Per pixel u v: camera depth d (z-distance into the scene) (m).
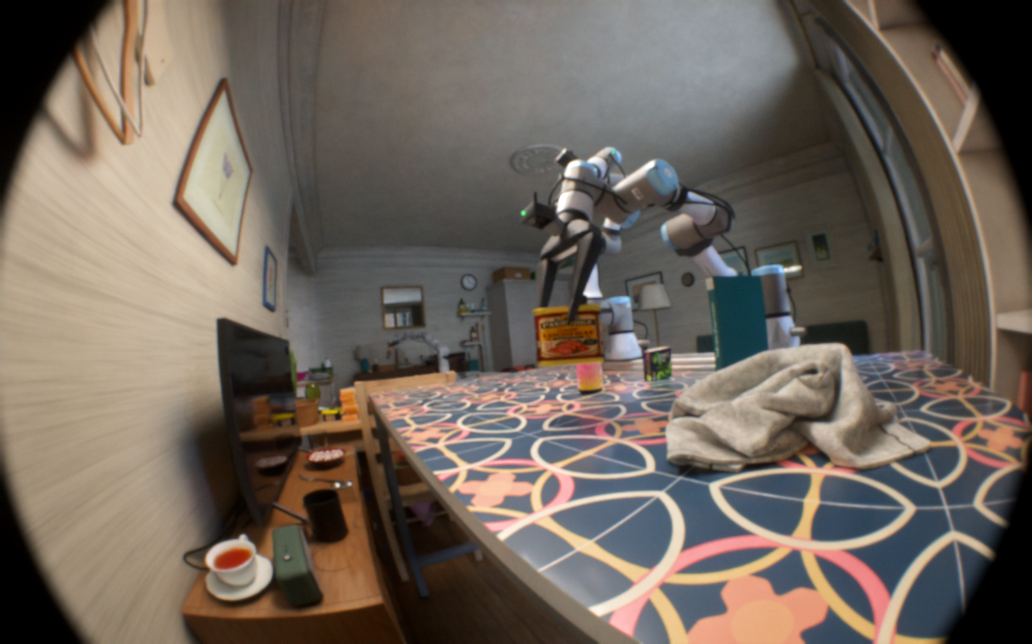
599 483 0.219
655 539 0.134
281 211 1.399
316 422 1.254
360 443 1.301
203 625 0.137
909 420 0.108
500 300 4.480
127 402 0.201
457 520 0.262
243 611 0.201
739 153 1.976
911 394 0.142
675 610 0.079
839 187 1.452
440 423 0.479
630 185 0.463
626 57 1.153
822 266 1.793
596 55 1.164
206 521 0.351
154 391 0.287
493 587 1.004
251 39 0.353
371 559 0.423
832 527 0.078
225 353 0.402
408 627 0.743
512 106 1.630
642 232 3.645
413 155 2.046
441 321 4.435
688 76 1.214
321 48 0.828
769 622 0.051
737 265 2.613
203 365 0.517
